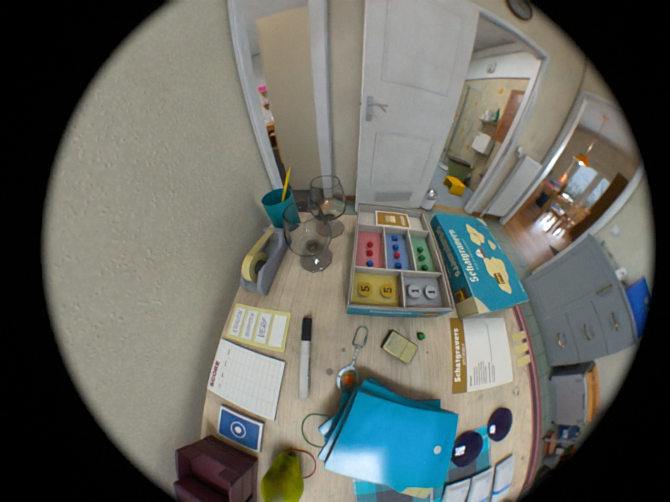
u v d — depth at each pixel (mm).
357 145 1193
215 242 226
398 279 249
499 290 204
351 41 485
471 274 230
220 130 179
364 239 313
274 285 279
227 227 255
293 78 811
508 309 228
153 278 105
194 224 175
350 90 801
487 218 1637
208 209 201
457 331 216
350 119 1000
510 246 1305
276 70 728
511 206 1317
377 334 225
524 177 961
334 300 264
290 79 815
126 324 56
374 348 211
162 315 111
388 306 224
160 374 78
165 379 82
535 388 368
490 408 113
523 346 167
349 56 581
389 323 237
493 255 259
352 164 1360
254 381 160
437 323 231
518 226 1588
